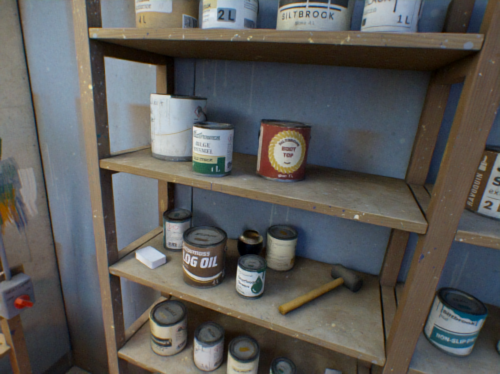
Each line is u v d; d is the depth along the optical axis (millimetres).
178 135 875
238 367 966
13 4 1289
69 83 1328
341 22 616
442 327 734
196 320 1282
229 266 1038
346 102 944
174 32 665
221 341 1036
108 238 950
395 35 520
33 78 1399
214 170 771
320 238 1106
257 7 735
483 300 961
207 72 1081
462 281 968
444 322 729
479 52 491
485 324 851
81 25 746
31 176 1503
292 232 1051
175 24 762
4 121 1341
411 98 876
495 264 919
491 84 489
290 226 1136
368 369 1110
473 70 503
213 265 894
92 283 1679
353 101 936
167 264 1017
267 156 783
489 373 691
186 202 1279
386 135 929
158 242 1153
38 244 1609
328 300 903
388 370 710
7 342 1000
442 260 595
